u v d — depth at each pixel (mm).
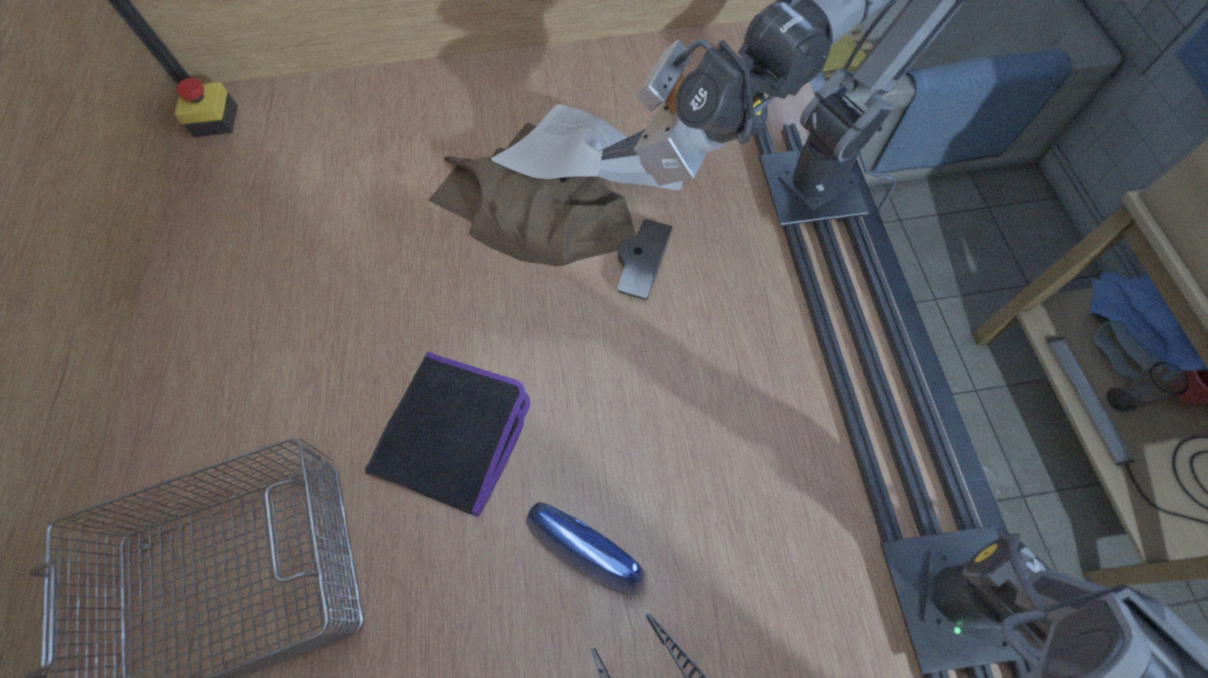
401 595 740
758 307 897
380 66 1141
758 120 678
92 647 725
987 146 1995
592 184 971
